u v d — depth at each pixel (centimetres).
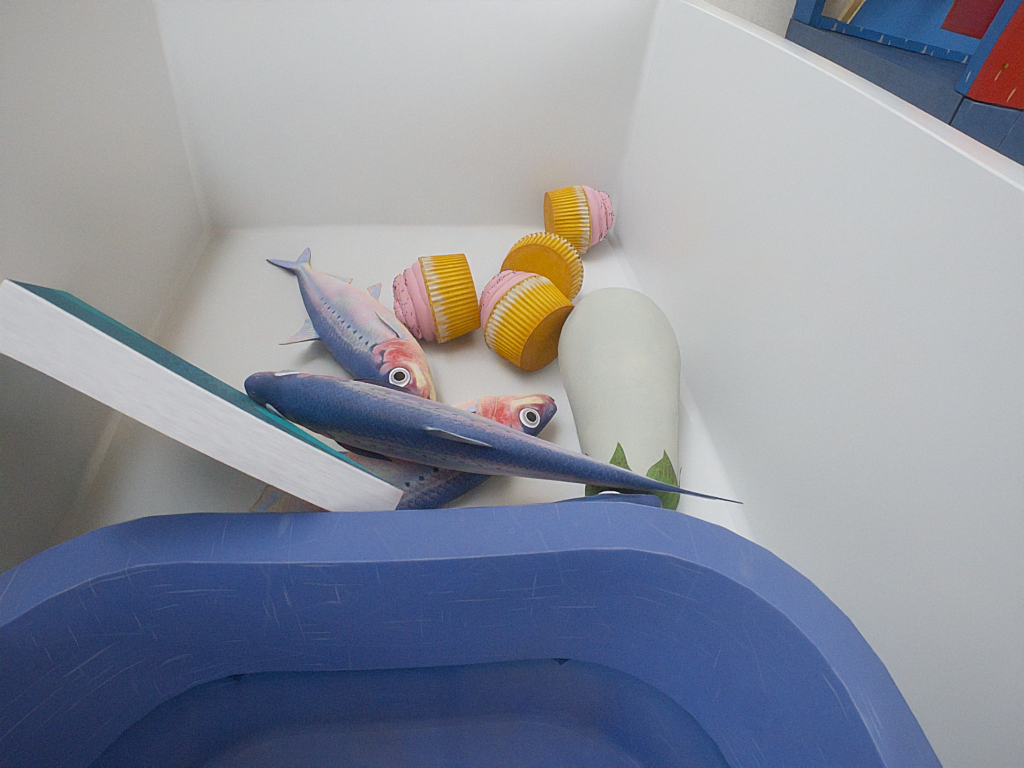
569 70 43.9
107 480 28.7
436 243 50.3
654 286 44.9
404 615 17.0
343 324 35.9
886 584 20.4
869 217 21.7
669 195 41.6
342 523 16.3
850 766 13.1
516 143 47.8
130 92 32.9
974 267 16.7
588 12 40.8
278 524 15.9
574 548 16.5
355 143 45.6
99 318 18.4
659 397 30.6
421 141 46.4
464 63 42.5
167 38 36.8
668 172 41.6
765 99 28.6
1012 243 15.2
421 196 49.9
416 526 16.5
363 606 16.5
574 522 17.2
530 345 36.2
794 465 27.1
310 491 16.2
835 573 23.5
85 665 14.3
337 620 16.8
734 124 32.0
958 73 87.6
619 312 32.9
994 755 15.4
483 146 47.6
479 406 31.7
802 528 26.2
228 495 29.3
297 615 16.4
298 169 46.3
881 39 99.9
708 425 36.2
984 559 16.1
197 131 42.3
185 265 43.7
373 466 28.6
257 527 15.7
